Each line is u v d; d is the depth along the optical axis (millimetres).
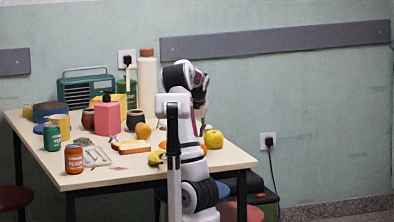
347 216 5311
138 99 4388
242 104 5000
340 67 5135
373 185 5348
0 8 4511
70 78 4566
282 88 5053
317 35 5033
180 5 4785
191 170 3397
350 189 5308
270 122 5072
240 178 3777
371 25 5120
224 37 4871
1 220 4720
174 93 3212
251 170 4870
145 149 3874
